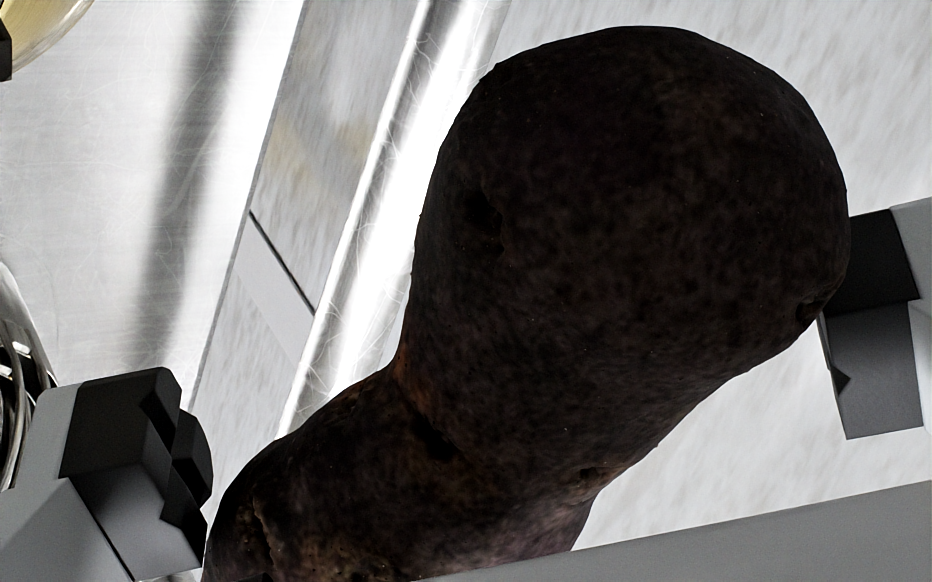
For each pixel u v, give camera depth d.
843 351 0.168
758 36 0.531
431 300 0.163
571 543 0.179
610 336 0.151
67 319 0.574
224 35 0.528
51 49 0.500
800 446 0.530
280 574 0.177
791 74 0.520
